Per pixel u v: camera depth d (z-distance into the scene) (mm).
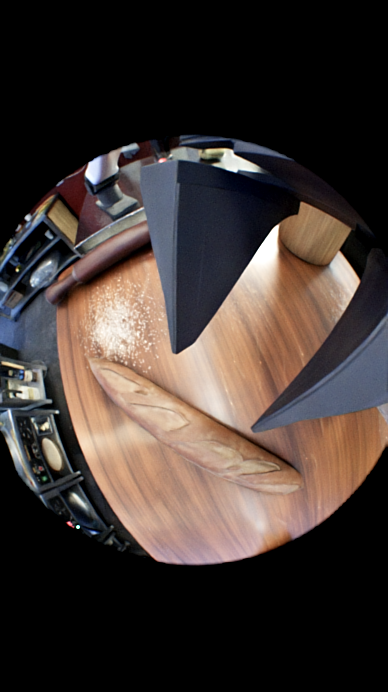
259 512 161
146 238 236
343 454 157
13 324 1524
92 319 254
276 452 180
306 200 54
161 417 179
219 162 348
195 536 161
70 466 945
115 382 195
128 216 321
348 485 137
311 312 207
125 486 195
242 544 144
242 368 208
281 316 213
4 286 1023
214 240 54
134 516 181
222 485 180
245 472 152
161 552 154
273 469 150
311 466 165
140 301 246
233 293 228
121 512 184
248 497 170
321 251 183
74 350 249
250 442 175
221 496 176
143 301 245
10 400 688
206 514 171
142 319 239
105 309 253
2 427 611
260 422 57
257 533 148
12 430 588
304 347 200
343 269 210
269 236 240
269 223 66
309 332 203
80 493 868
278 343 207
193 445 166
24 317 1474
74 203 1038
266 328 213
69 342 254
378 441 141
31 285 1404
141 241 238
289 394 51
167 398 188
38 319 1390
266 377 201
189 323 75
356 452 151
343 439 163
